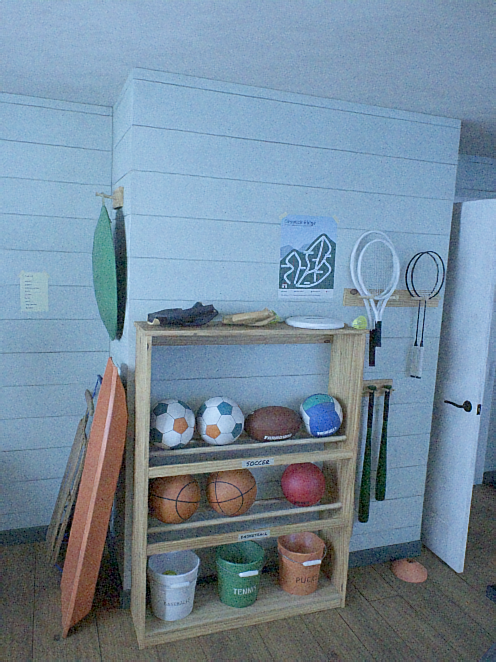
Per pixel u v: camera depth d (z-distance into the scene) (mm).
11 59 2209
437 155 2784
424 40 1820
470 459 2859
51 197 2851
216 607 2487
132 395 2423
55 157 2829
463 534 2920
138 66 2221
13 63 2258
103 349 3061
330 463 2722
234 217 2463
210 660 2255
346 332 2400
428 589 2812
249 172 2455
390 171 2704
